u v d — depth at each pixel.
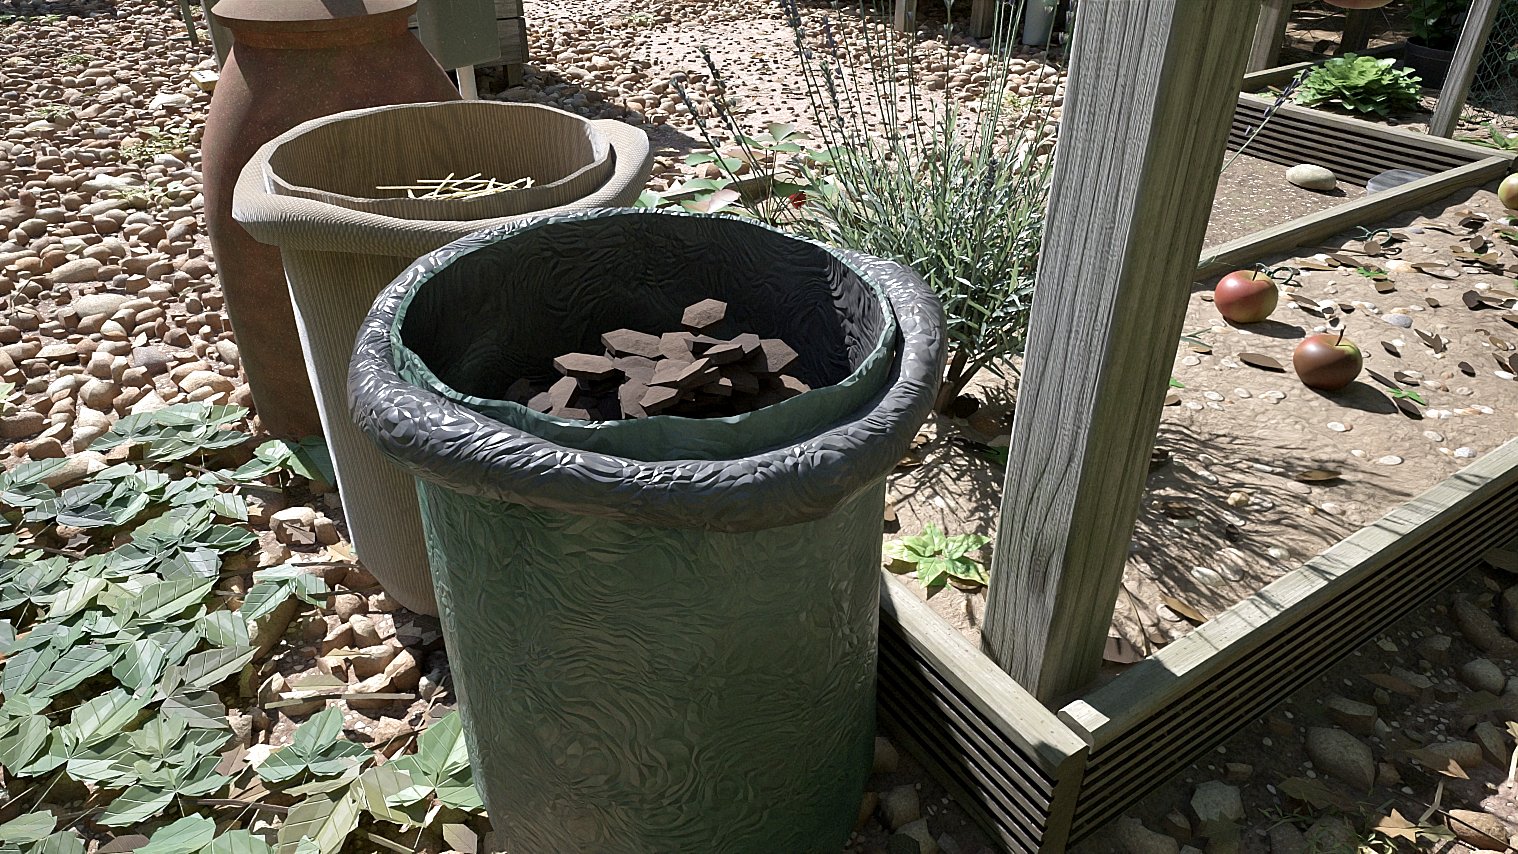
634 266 0.640
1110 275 0.505
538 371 0.645
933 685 0.682
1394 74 1.900
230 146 0.930
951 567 0.765
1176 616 0.726
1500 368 1.062
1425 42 2.135
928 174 1.912
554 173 0.863
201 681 0.754
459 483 0.404
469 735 0.597
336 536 0.949
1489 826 0.666
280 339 0.992
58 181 1.809
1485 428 0.945
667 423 0.412
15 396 1.175
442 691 0.756
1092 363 0.532
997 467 0.900
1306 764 0.729
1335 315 1.168
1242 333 1.119
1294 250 1.339
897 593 0.708
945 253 0.851
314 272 0.686
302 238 0.627
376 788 0.673
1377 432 0.939
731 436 0.413
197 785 0.677
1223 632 0.672
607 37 2.962
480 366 0.603
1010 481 0.614
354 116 0.809
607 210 0.632
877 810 0.699
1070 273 0.527
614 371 0.530
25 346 1.258
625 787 0.510
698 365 0.516
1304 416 0.975
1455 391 1.021
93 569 0.867
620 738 0.495
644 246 0.634
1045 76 2.560
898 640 0.700
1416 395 0.999
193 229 1.649
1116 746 0.621
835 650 0.508
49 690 0.749
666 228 0.626
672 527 0.402
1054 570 0.603
